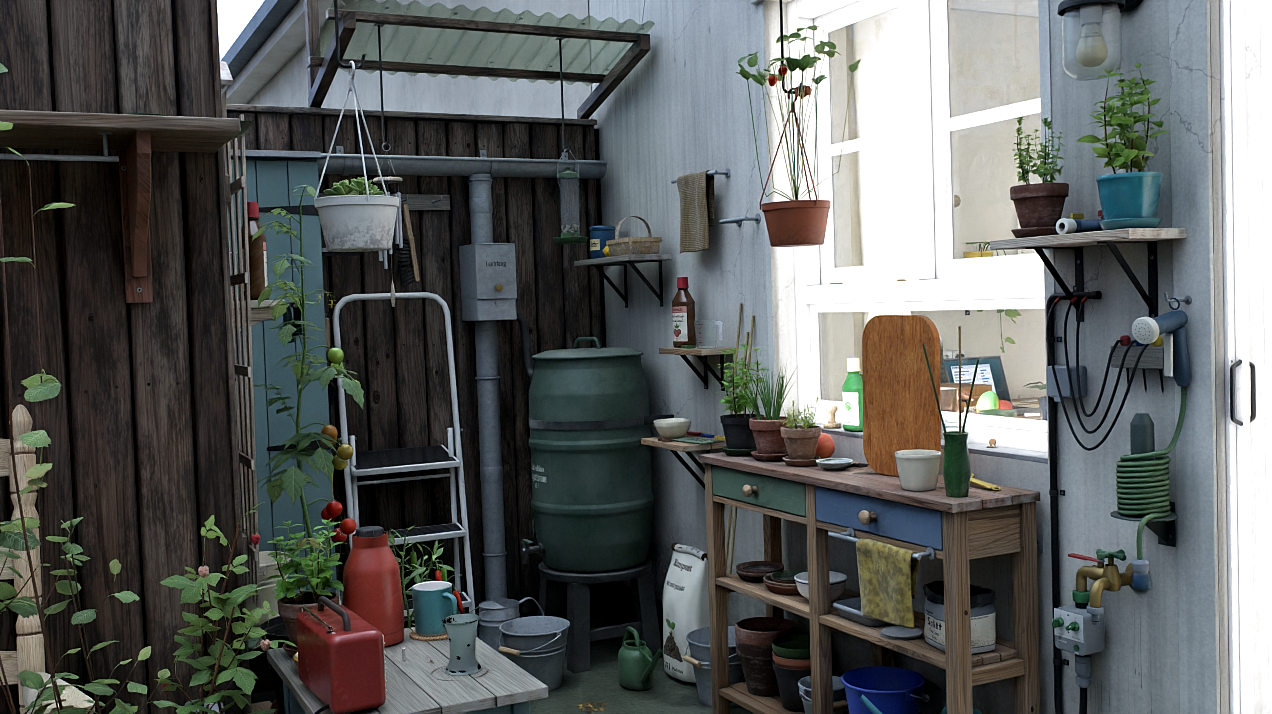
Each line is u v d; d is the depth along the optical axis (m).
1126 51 2.458
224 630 2.447
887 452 3.002
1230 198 2.300
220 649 2.187
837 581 3.151
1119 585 2.447
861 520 2.831
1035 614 2.709
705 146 3.982
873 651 3.196
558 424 4.108
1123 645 2.539
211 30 2.411
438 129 4.391
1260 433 2.372
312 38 4.183
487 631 4.102
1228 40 2.288
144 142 2.109
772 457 3.337
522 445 4.565
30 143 2.205
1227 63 2.288
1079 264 2.591
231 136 2.204
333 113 4.204
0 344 2.271
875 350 3.025
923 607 3.110
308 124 4.179
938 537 2.645
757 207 3.719
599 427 4.088
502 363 4.521
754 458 3.391
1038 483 2.732
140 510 2.385
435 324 4.400
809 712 3.188
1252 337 2.355
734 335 3.877
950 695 2.636
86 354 2.322
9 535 1.577
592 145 4.669
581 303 4.662
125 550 2.361
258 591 2.606
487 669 2.274
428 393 4.407
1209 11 2.281
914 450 2.834
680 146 4.132
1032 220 2.534
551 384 4.132
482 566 4.501
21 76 2.261
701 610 3.912
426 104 6.650
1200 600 2.351
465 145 4.437
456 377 4.459
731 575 3.560
